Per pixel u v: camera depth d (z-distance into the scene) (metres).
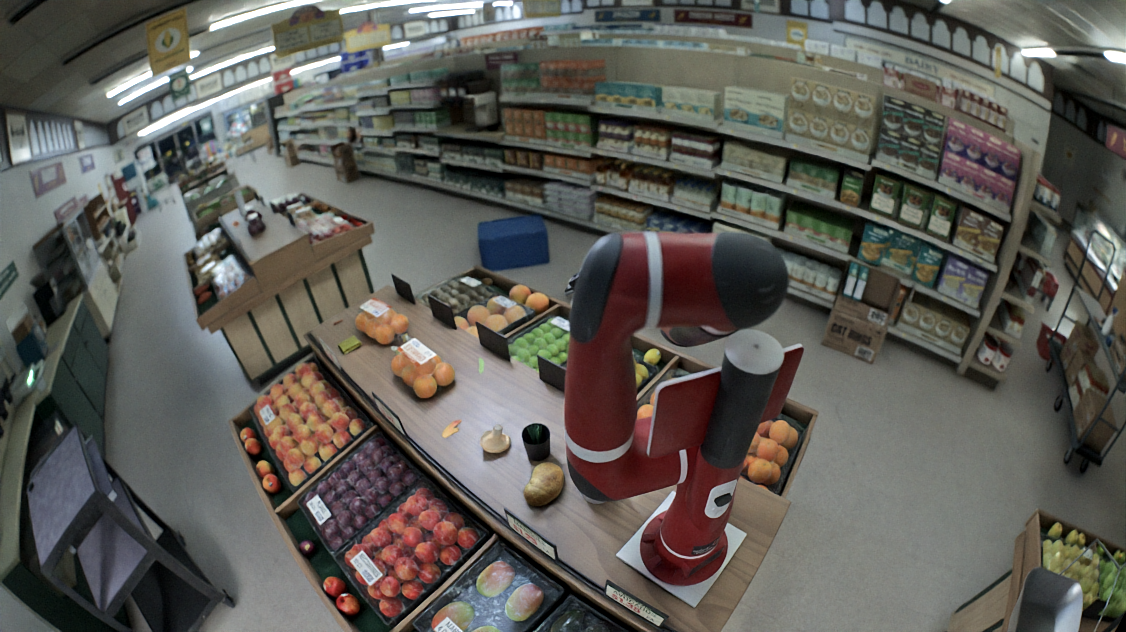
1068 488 0.998
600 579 0.834
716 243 0.426
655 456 0.638
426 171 5.804
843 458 1.949
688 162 3.327
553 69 3.767
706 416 0.604
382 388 1.388
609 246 0.437
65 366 1.786
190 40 4.768
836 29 6.286
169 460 2.099
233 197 4.794
